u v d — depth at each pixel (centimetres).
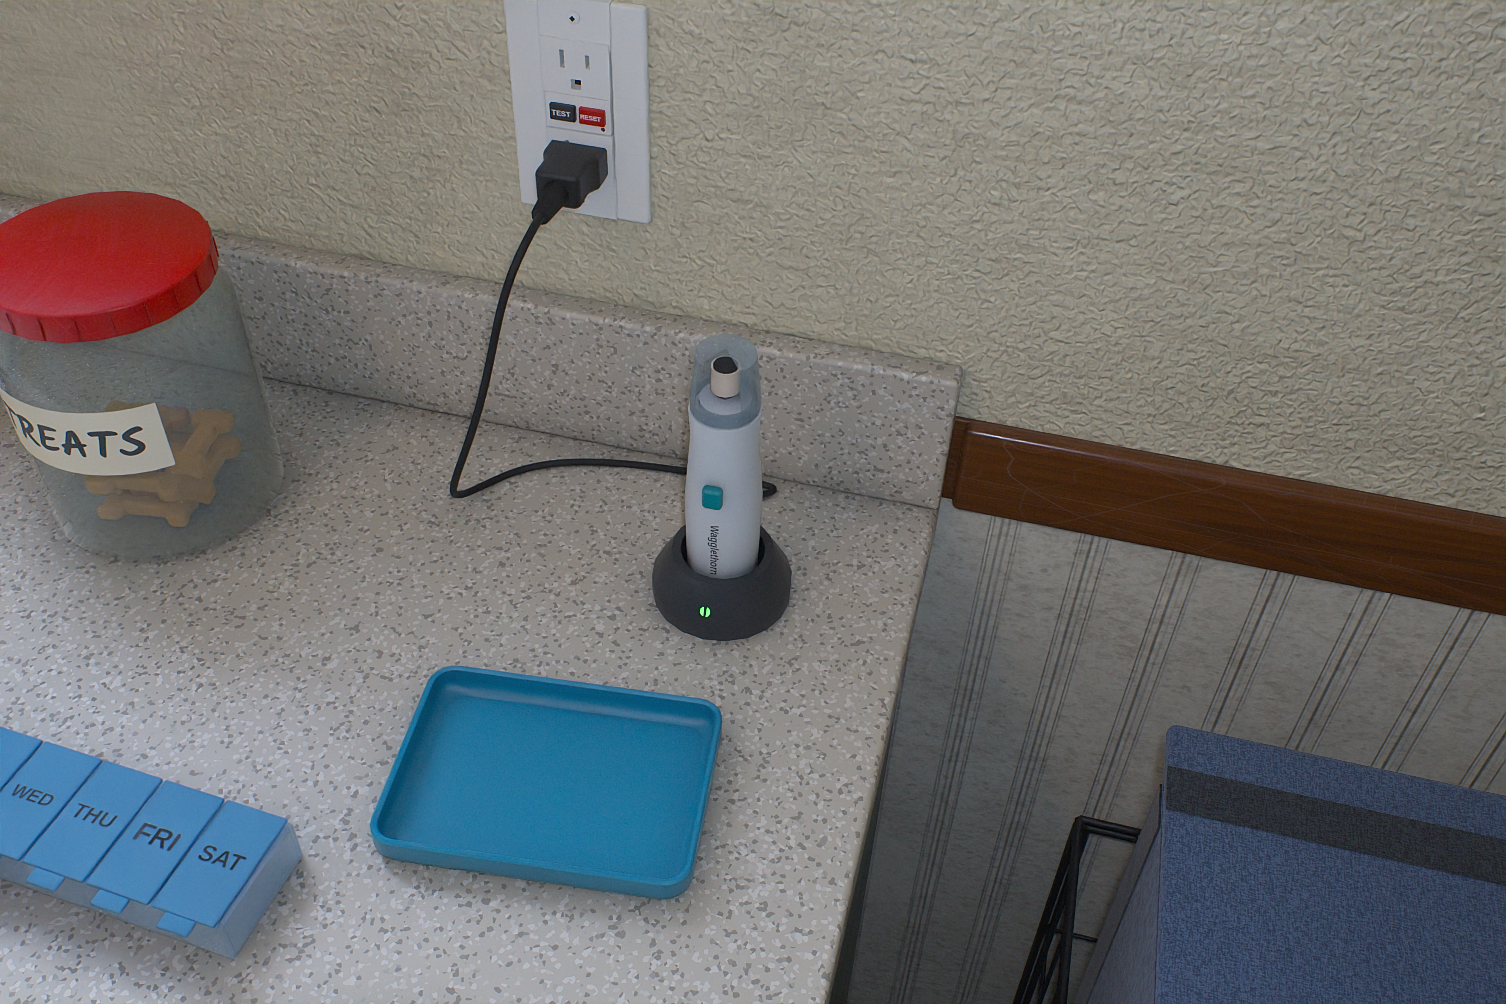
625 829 60.8
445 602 70.6
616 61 65.2
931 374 71.3
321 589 71.0
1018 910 104.0
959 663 87.6
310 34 69.0
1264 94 59.3
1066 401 72.3
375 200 74.8
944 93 62.8
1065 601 81.8
